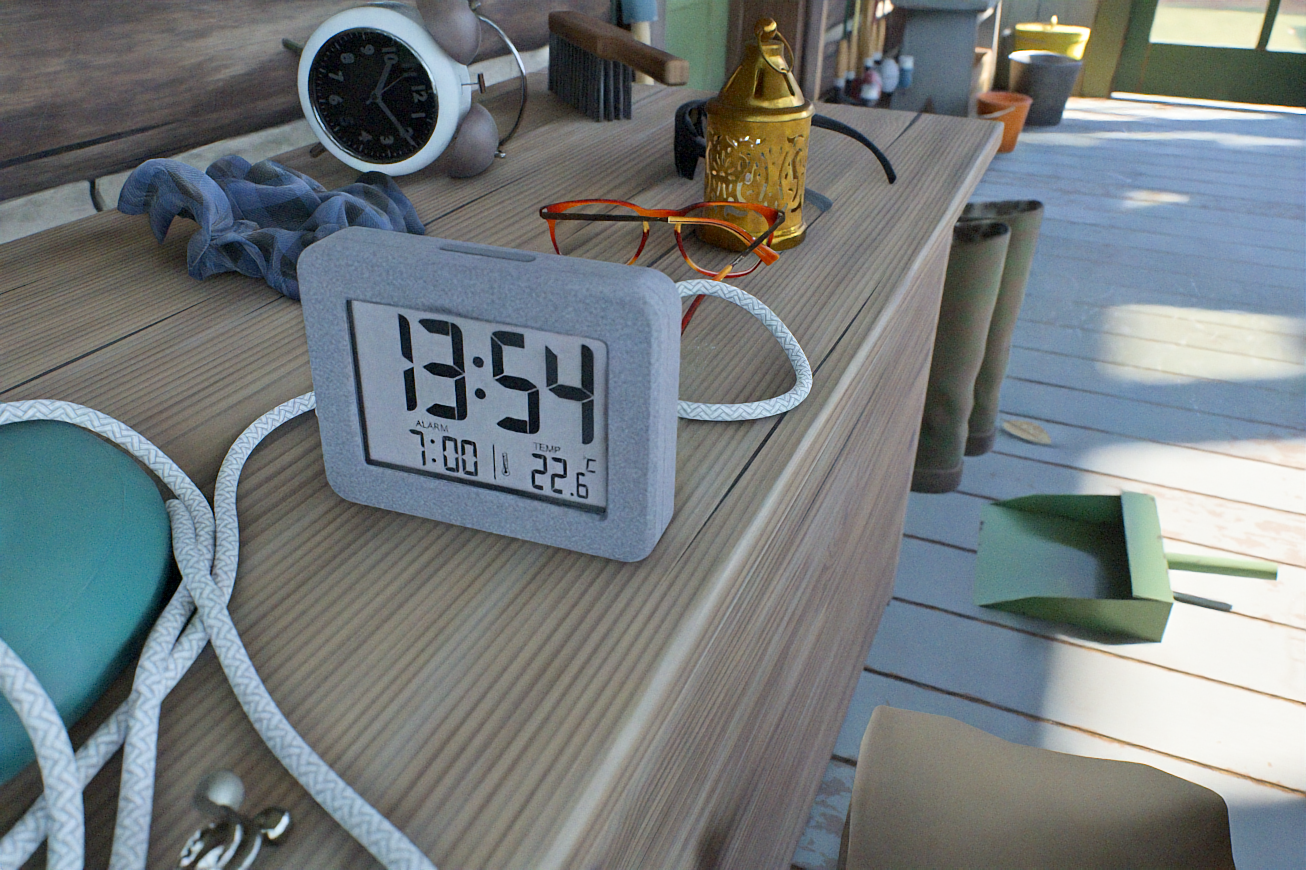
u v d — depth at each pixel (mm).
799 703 775
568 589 360
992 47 3651
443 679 320
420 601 352
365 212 610
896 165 860
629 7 1385
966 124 996
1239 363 1905
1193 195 2850
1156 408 1742
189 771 286
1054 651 1203
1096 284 2241
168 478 398
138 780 273
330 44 741
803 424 468
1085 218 2649
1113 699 1137
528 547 381
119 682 316
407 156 771
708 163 685
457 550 378
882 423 879
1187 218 2667
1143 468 1569
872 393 794
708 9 2451
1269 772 1053
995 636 1223
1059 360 1899
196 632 325
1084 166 3093
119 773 285
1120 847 593
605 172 821
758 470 432
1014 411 1720
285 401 474
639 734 309
